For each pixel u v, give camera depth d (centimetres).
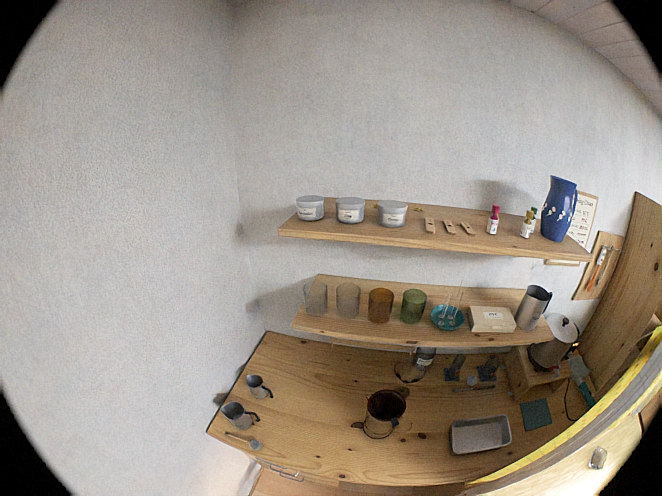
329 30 54.6
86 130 23.7
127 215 39.8
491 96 52.3
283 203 83.7
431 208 67.6
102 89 23.7
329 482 77.6
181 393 53.8
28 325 11.0
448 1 40.3
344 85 62.5
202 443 56.7
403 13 46.9
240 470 76.1
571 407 44.6
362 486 89.8
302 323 67.2
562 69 36.6
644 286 29.8
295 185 79.8
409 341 59.8
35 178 13.7
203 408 62.8
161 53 35.2
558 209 41.7
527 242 45.3
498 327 55.3
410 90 58.8
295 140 73.2
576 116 42.3
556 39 31.1
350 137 69.2
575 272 64.6
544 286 71.6
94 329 28.9
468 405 68.6
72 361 20.4
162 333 50.7
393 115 63.4
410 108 61.3
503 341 53.4
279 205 84.3
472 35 44.5
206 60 52.3
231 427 63.6
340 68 60.2
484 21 40.2
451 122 59.8
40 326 14.3
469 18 41.5
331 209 66.3
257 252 95.5
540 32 33.1
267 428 65.8
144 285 45.8
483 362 87.0
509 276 74.5
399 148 67.3
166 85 41.7
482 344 55.3
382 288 82.4
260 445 57.0
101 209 32.2
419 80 56.7
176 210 56.3
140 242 44.5
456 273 79.5
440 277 81.7
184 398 54.6
